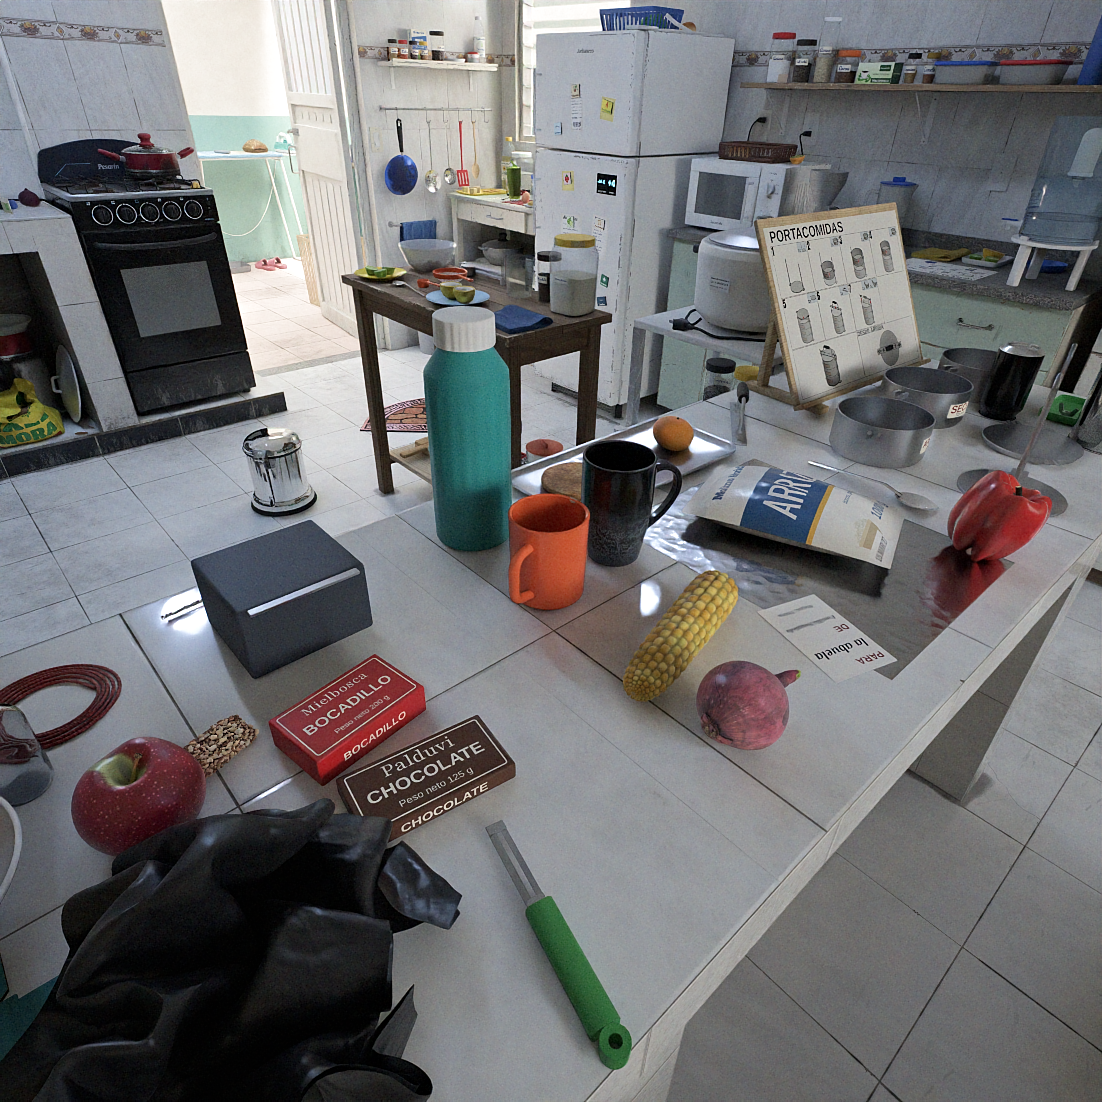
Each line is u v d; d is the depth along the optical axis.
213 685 0.623
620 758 0.566
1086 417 1.087
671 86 2.821
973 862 1.519
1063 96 2.313
